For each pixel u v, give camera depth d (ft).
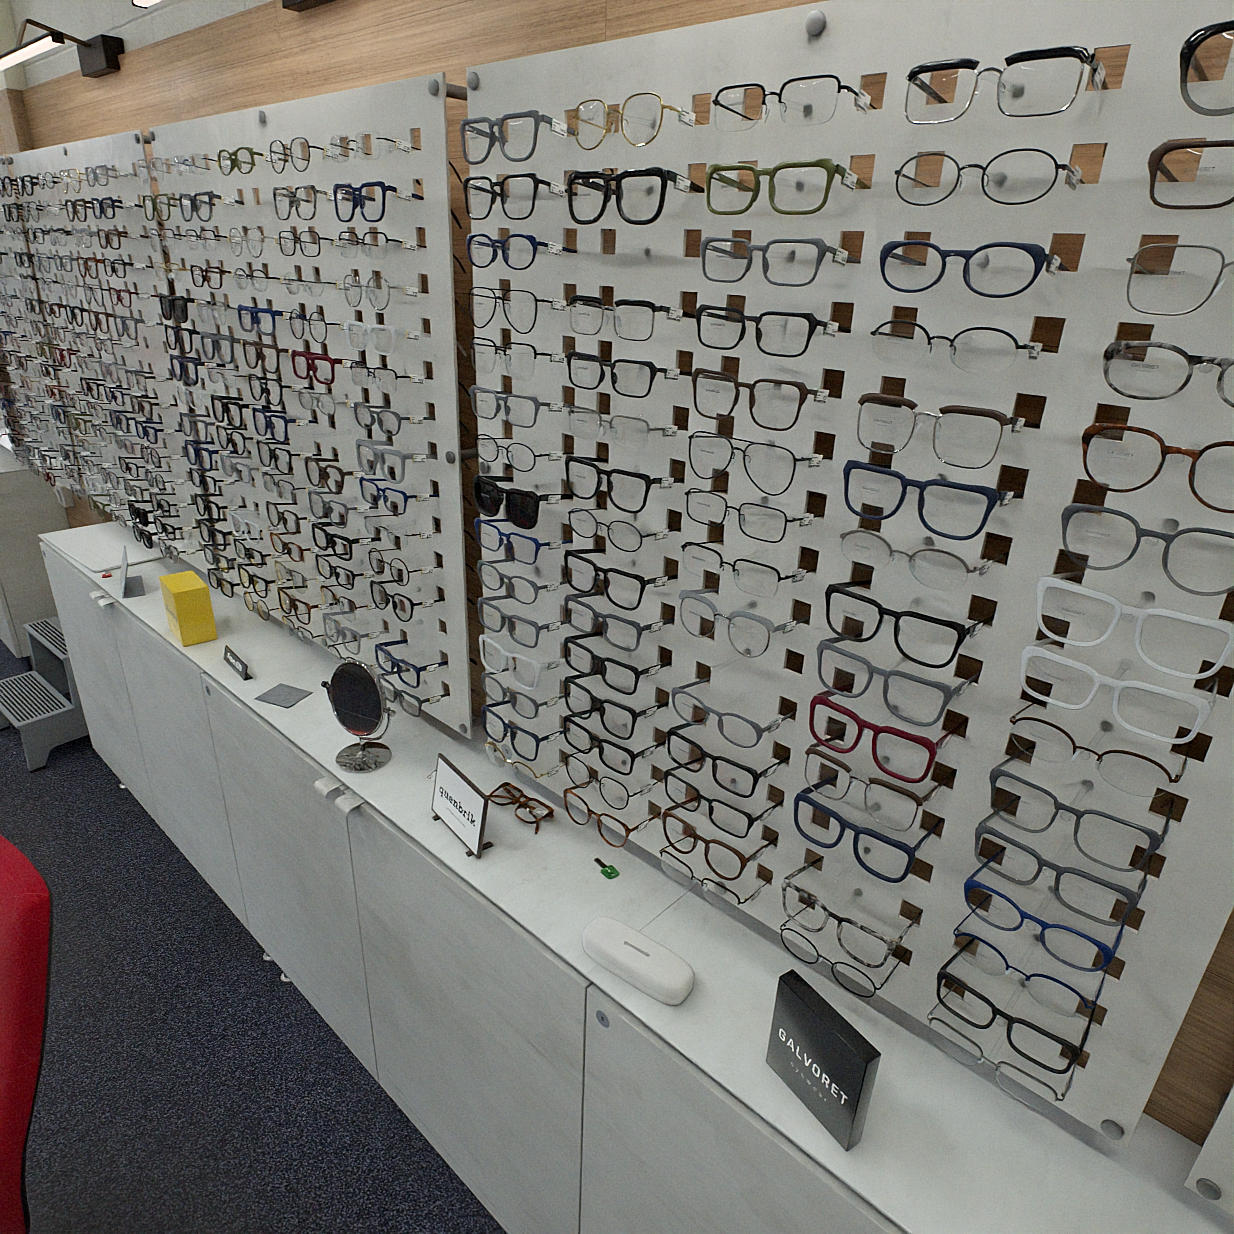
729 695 3.267
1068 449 2.194
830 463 2.686
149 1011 6.750
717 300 2.809
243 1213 5.364
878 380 2.500
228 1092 6.130
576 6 3.333
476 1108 4.633
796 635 2.966
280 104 4.281
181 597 5.963
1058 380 2.166
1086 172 2.321
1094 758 2.368
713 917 3.775
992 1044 2.871
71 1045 6.437
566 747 4.108
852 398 2.573
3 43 7.735
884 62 2.242
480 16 3.696
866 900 3.078
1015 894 2.655
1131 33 1.868
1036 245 1.948
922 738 2.512
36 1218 5.286
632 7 3.160
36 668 10.596
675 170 2.781
